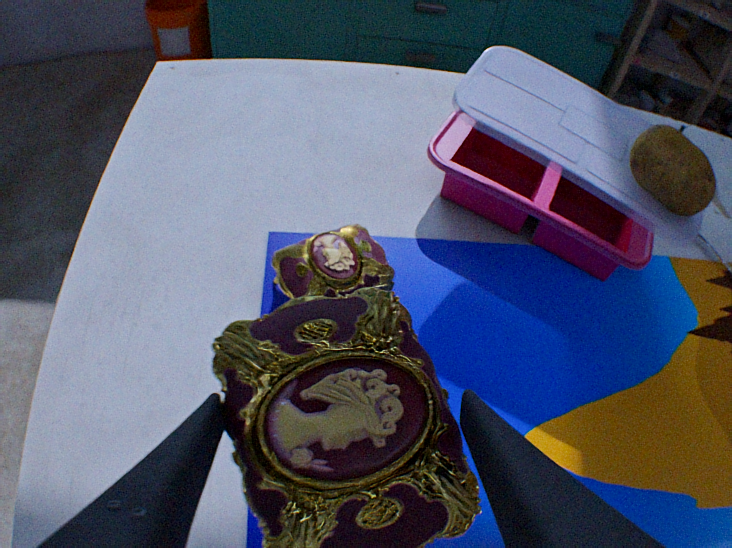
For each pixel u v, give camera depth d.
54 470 0.367
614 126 0.458
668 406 0.451
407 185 0.595
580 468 0.411
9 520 0.947
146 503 0.098
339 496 0.138
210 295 0.487
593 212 0.596
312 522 0.134
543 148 0.439
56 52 2.055
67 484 0.362
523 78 0.481
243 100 0.665
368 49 1.702
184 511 0.111
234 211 0.549
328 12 1.565
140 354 0.443
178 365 0.442
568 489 0.101
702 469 0.409
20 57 2.029
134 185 0.560
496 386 0.455
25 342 1.241
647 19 1.521
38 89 1.927
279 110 0.656
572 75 1.748
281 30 1.622
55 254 1.423
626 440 0.428
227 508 0.374
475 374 0.460
